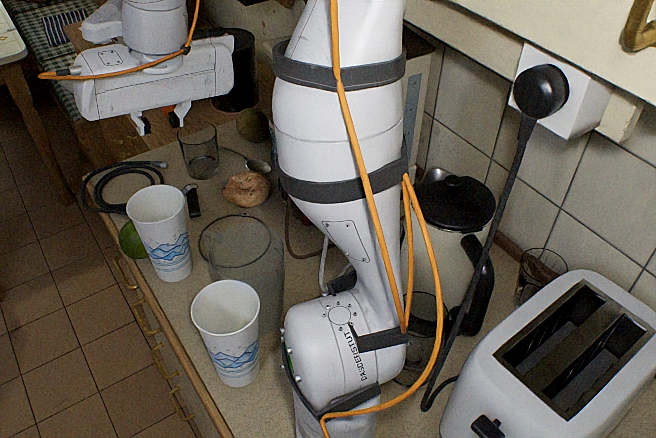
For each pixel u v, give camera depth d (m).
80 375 1.804
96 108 0.650
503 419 0.593
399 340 0.464
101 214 1.064
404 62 0.355
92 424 1.683
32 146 2.697
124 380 1.792
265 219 1.050
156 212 0.914
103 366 1.828
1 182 2.502
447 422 0.702
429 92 1.015
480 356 0.622
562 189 0.840
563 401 0.657
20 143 2.715
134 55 0.658
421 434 0.751
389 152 0.372
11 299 2.025
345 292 0.509
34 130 2.092
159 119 1.359
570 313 0.737
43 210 2.368
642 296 0.791
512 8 0.398
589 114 0.433
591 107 0.428
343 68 0.324
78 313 1.982
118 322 1.955
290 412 0.774
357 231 0.397
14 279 2.093
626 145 0.718
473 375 0.617
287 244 0.937
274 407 0.779
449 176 0.767
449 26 0.556
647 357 0.620
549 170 0.847
